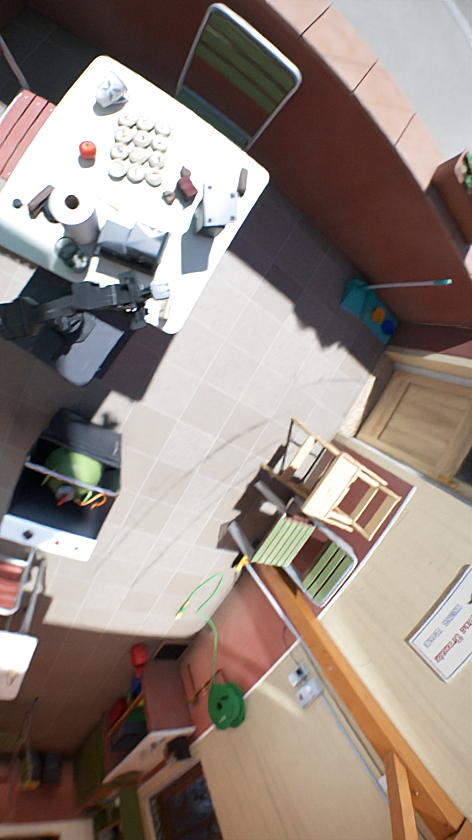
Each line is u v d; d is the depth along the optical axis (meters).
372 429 2.574
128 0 0.703
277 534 1.923
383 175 1.164
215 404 2.041
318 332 2.174
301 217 1.820
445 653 1.174
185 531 2.298
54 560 1.926
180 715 2.247
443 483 1.844
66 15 0.809
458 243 1.275
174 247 0.968
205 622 2.805
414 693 1.178
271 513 2.601
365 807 0.965
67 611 2.111
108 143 0.758
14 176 0.686
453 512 1.507
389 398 2.553
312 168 1.369
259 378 2.108
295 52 0.767
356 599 1.742
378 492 1.990
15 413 1.539
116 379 1.726
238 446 2.226
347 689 1.361
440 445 1.989
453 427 1.956
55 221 0.785
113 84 0.633
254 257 1.801
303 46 0.730
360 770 1.115
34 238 0.781
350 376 2.440
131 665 2.637
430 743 0.975
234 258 1.756
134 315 0.701
